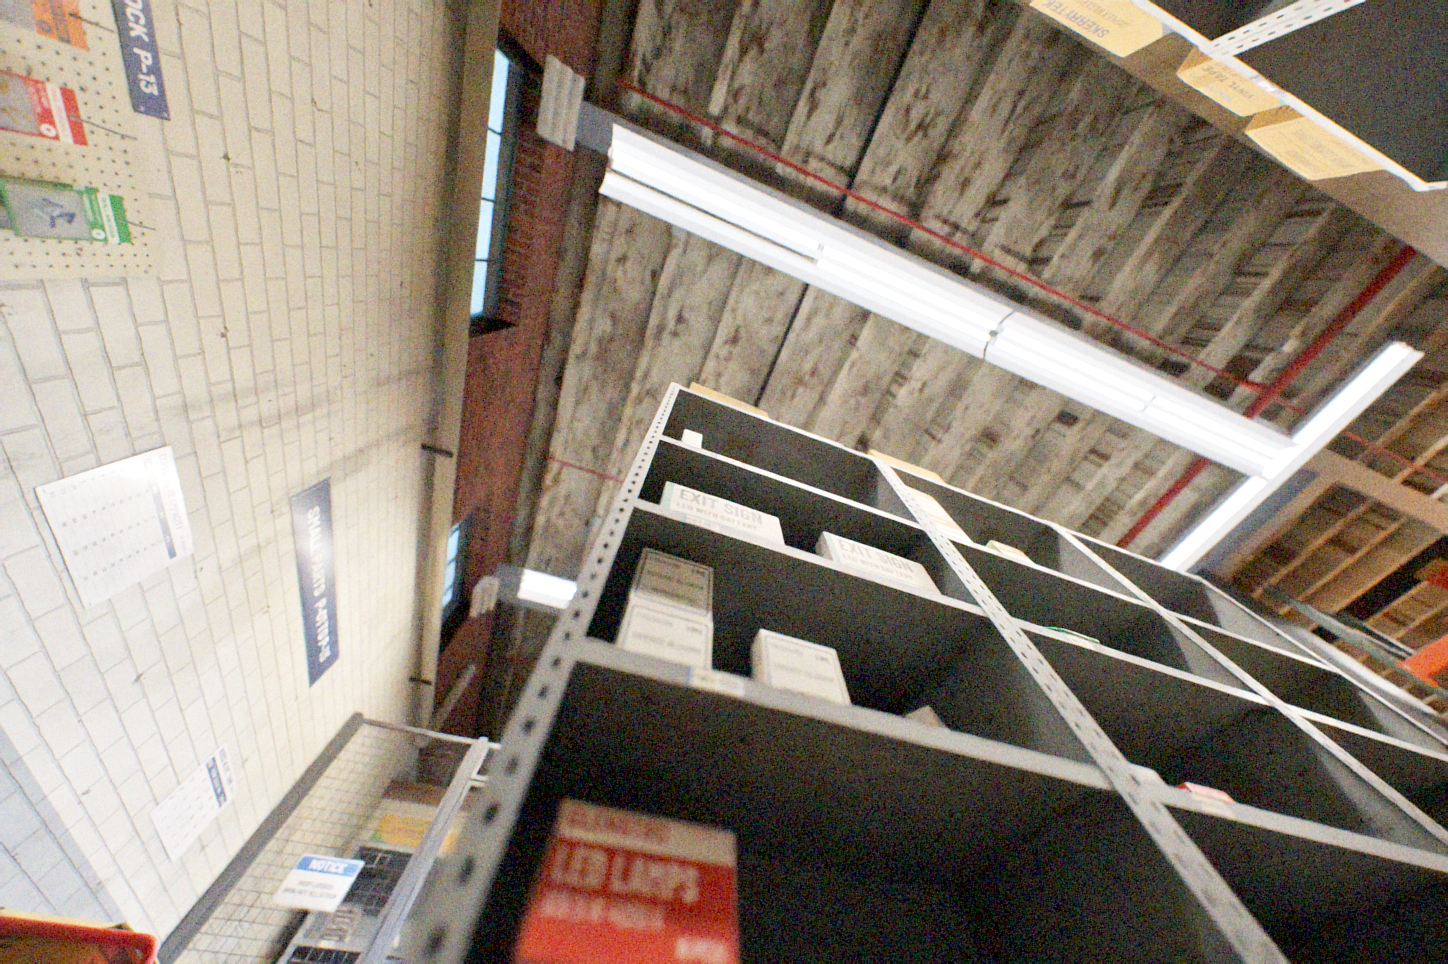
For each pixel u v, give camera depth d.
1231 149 3.428
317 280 1.577
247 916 2.458
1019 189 3.336
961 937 0.805
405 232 1.917
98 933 0.975
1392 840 0.928
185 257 1.172
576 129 2.875
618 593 0.969
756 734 0.627
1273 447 2.973
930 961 0.756
